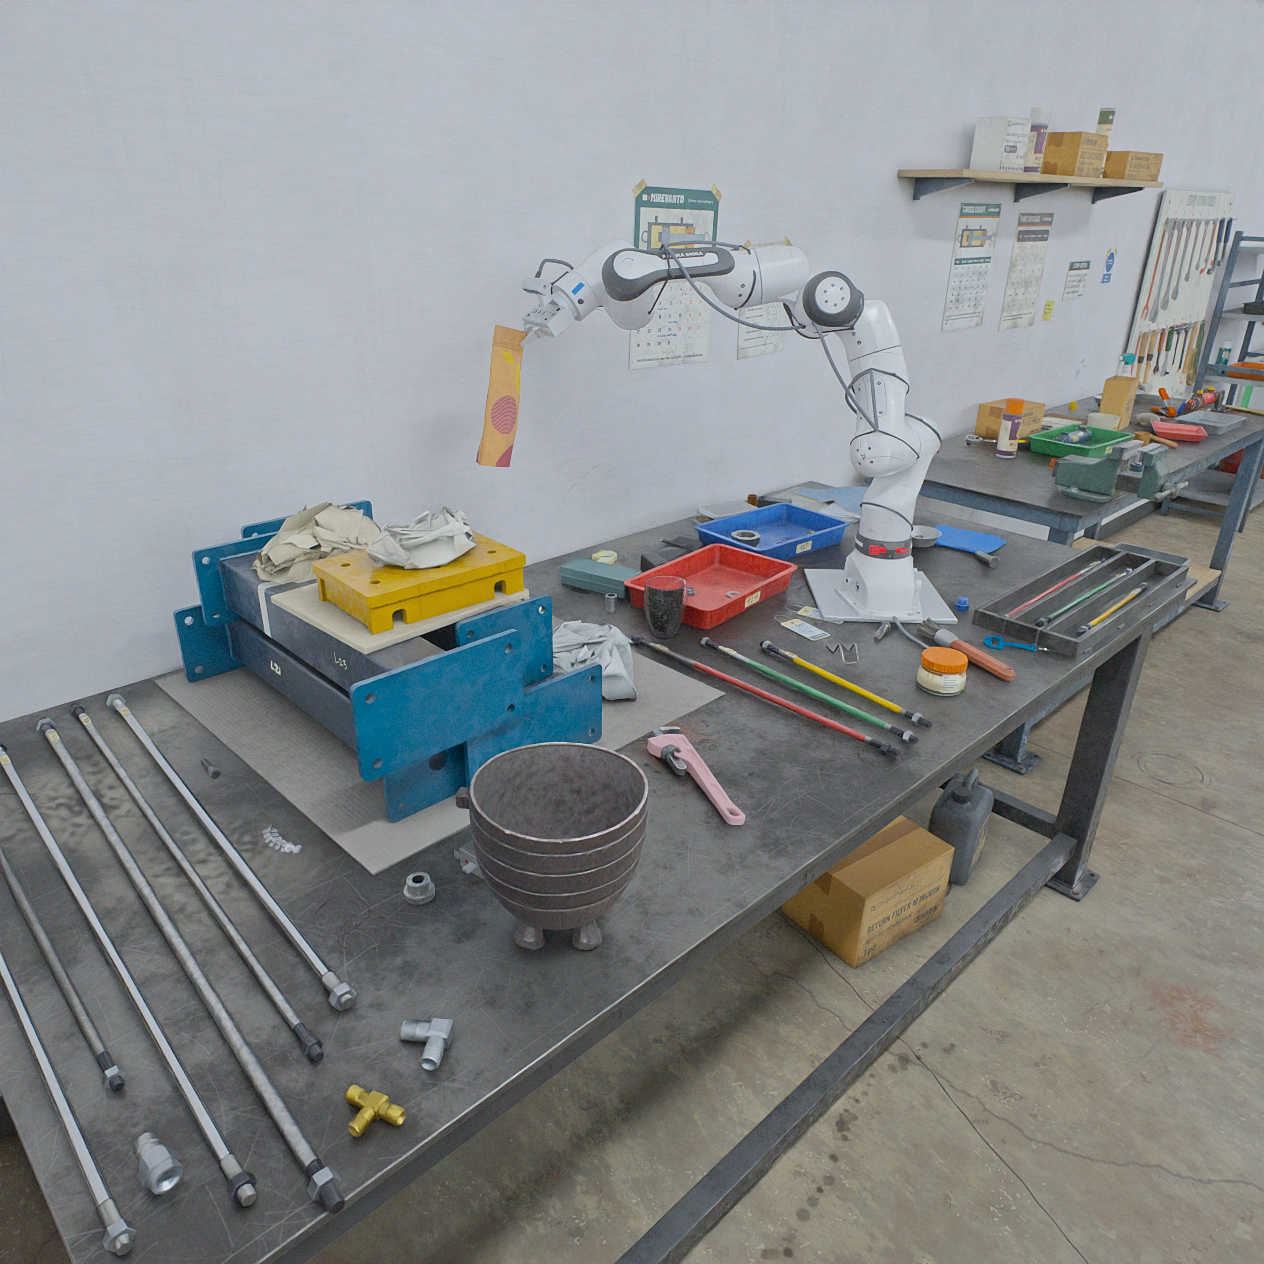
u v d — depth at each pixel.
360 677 1.332
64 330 1.506
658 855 1.281
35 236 1.441
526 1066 0.967
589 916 1.060
